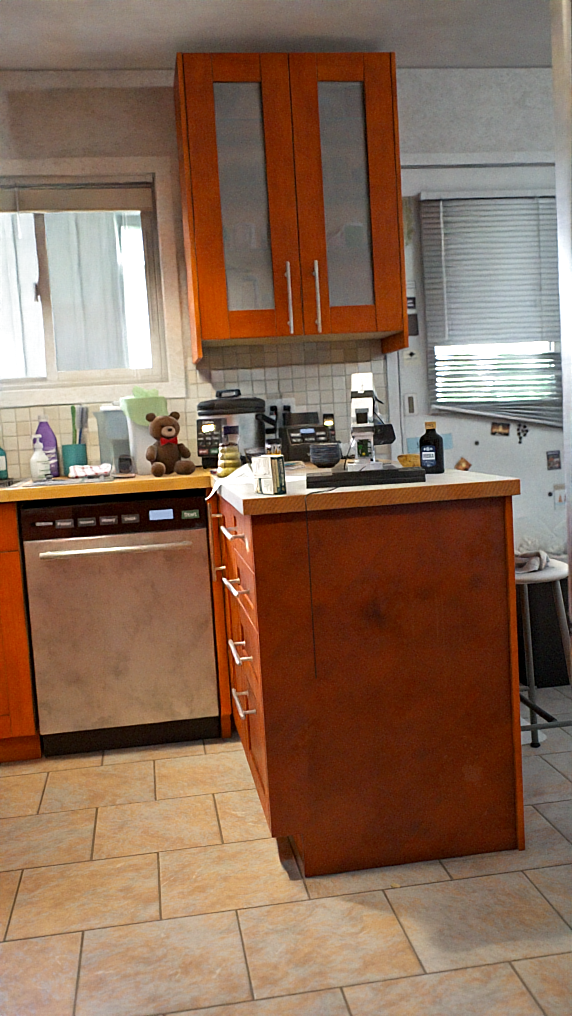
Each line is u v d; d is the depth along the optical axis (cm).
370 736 225.9
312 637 221.5
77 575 308.9
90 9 302.3
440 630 226.2
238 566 256.5
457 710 228.7
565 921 201.3
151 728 325.8
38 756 319.3
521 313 384.7
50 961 197.7
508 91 379.1
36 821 268.9
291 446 340.3
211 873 231.8
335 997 179.6
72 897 224.0
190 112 328.1
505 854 232.4
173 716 317.9
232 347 370.4
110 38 325.9
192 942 201.6
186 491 332.3
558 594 265.0
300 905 214.1
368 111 337.5
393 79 338.0
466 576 226.0
